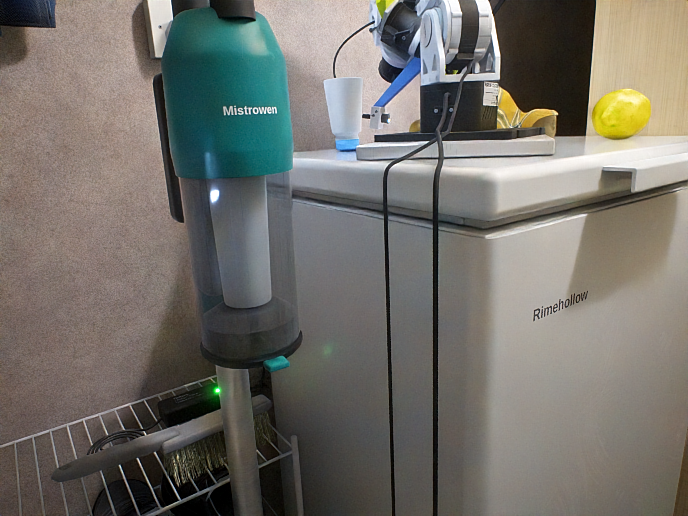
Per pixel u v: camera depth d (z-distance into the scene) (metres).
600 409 0.620
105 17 0.744
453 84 0.582
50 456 0.821
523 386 0.508
